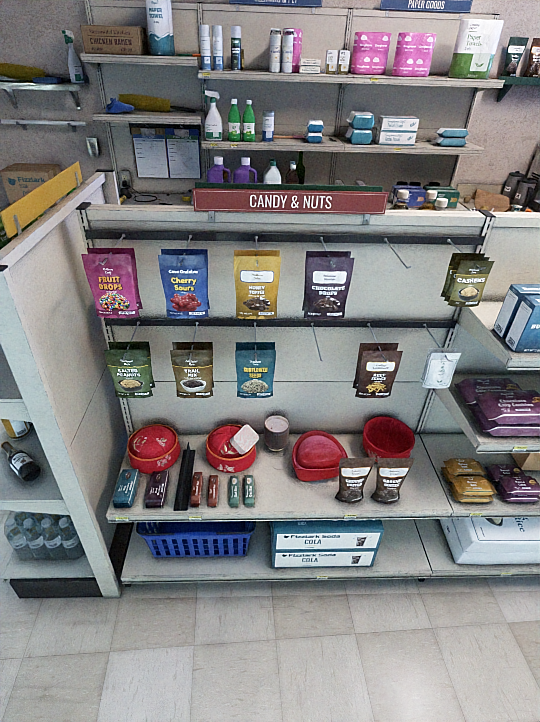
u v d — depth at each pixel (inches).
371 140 114.90
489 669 61.16
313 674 60.07
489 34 96.59
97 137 119.13
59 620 64.77
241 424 69.71
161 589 68.89
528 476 61.63
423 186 125.71
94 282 45.20
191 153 119.46
